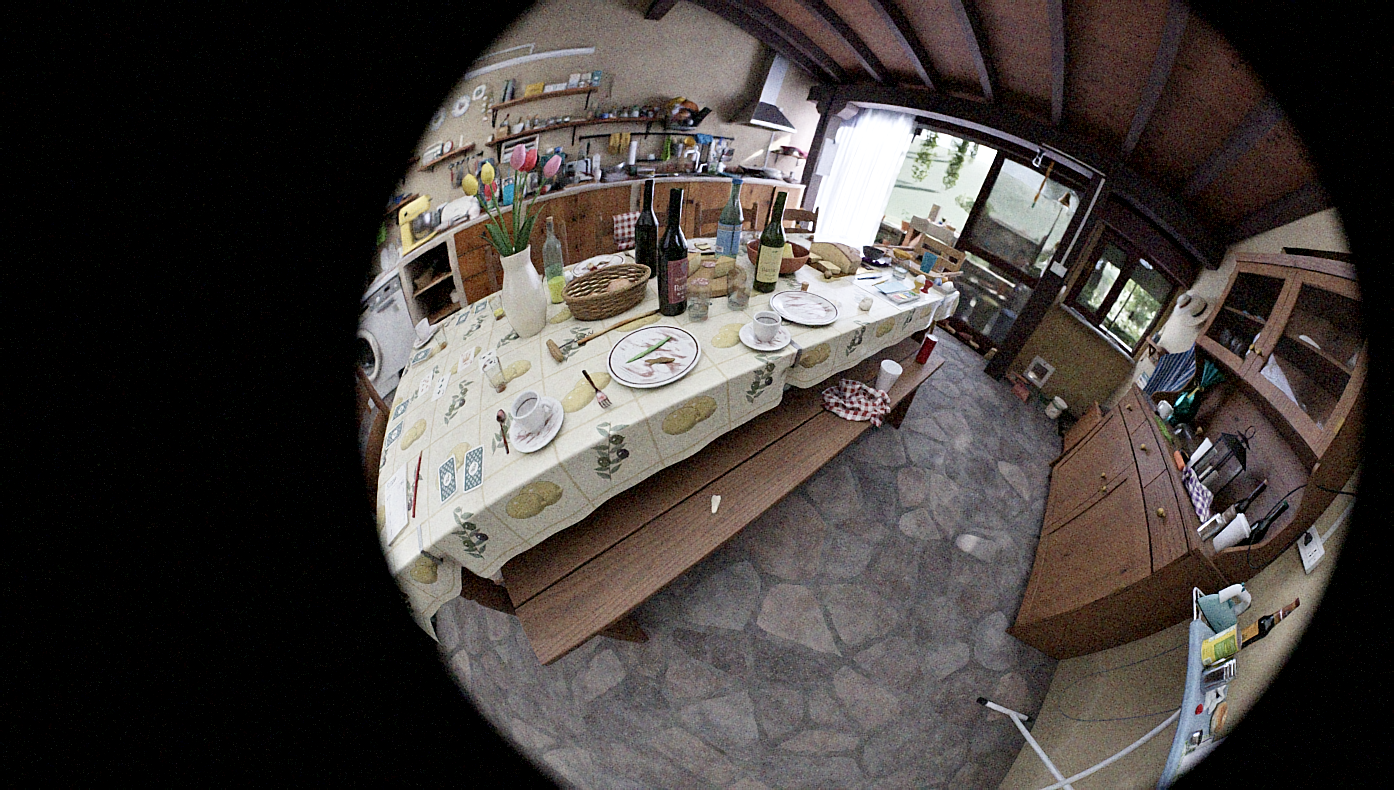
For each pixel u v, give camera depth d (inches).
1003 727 19.00
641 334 19.31
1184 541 14.76
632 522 18.81
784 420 34.25
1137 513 25.91
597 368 15.80
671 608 25.01
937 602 37.05
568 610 9.93
